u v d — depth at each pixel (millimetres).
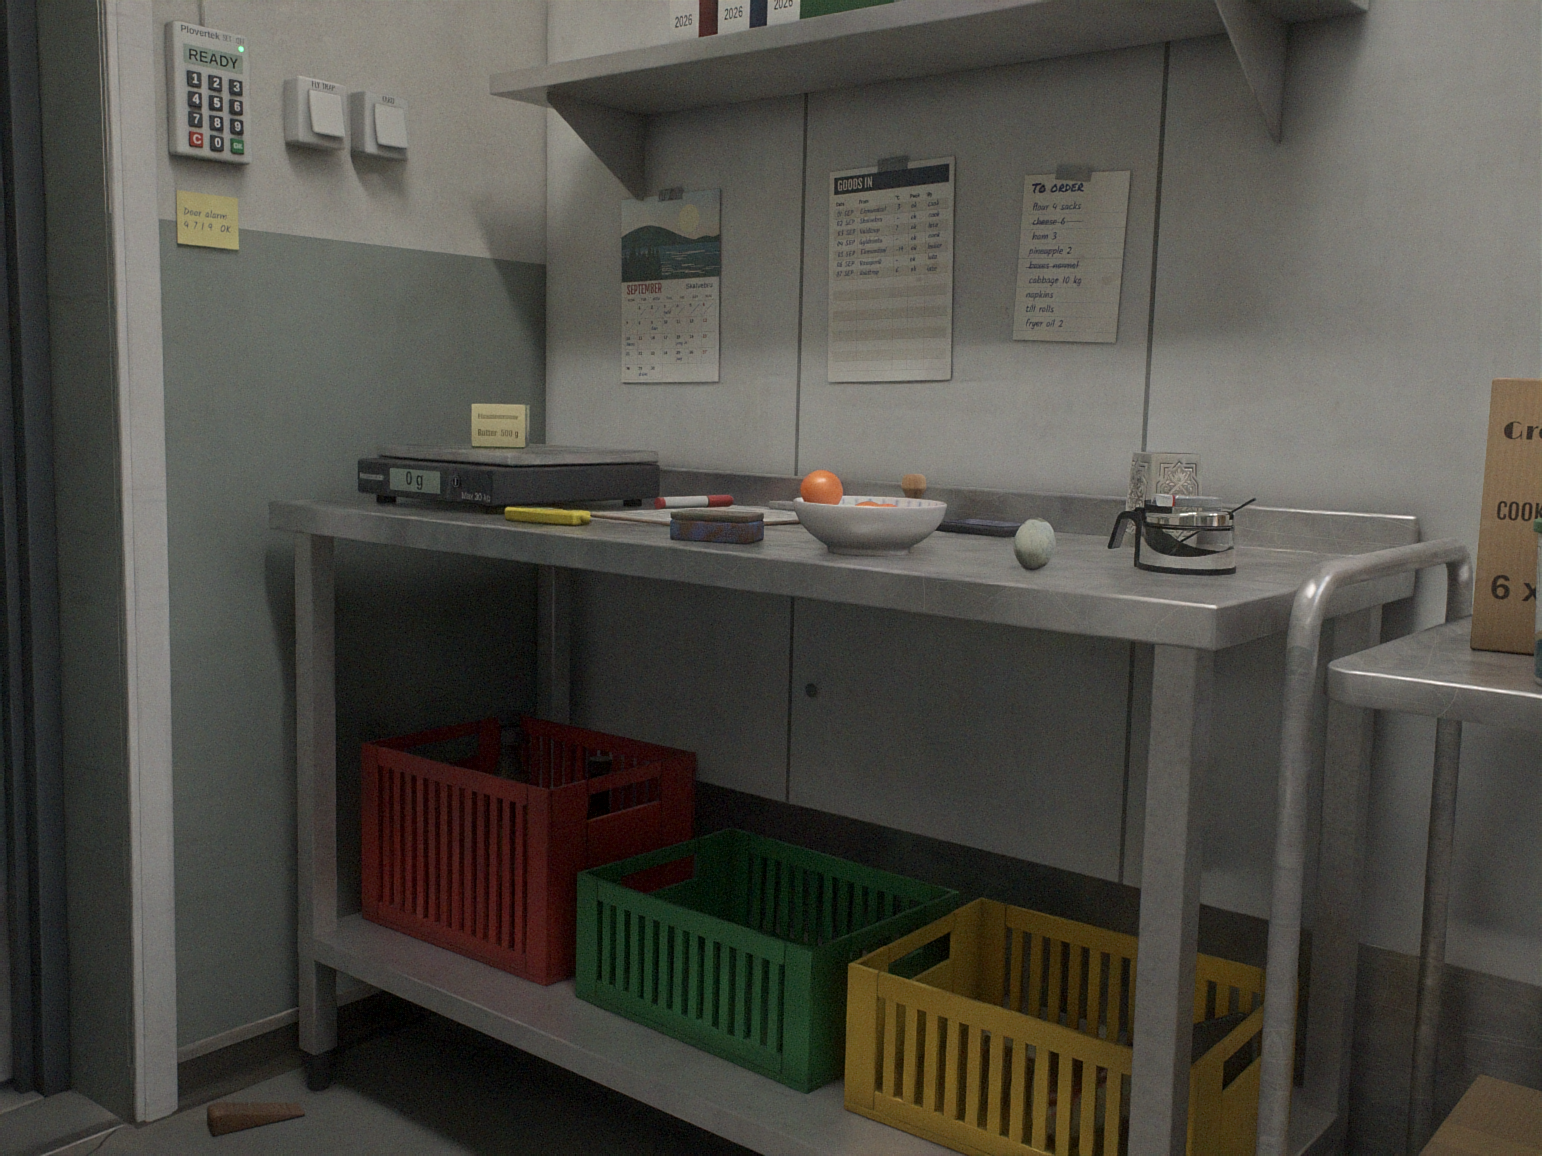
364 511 1984
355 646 2324
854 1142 1611
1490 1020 1665
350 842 2352
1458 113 1616
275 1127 2107
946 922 1819
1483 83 1599
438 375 2398
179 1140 2067
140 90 1965
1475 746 1653
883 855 2174
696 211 2305
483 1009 1938
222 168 2082
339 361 2254
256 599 2184
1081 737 1957
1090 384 1910
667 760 2159
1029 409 1968
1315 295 1724
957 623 2064
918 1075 1747
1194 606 1257
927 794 2118
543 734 2400
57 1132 2084
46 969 2163
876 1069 1656
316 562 2117
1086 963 1976
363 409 2295
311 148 2185
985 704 2046
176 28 1983
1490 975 1661
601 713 2528
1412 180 1650
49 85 2029
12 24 2008
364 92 2196
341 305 2248
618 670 2494
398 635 2385
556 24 2470
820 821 2243
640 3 2349
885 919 1807
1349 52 1682
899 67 1978
